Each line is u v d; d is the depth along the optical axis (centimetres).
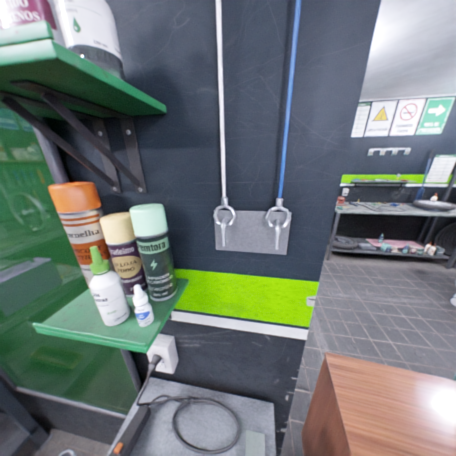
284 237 33.0
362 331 164.1
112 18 18.6
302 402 116.6
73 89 18.9
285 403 54.1
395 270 253.4
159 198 34.9
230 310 43.1
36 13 17.3
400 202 289.4
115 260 32.7
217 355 50.9
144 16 24.5
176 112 28.5
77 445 100.2
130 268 33.8
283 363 47.2
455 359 140.1
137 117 29.8
